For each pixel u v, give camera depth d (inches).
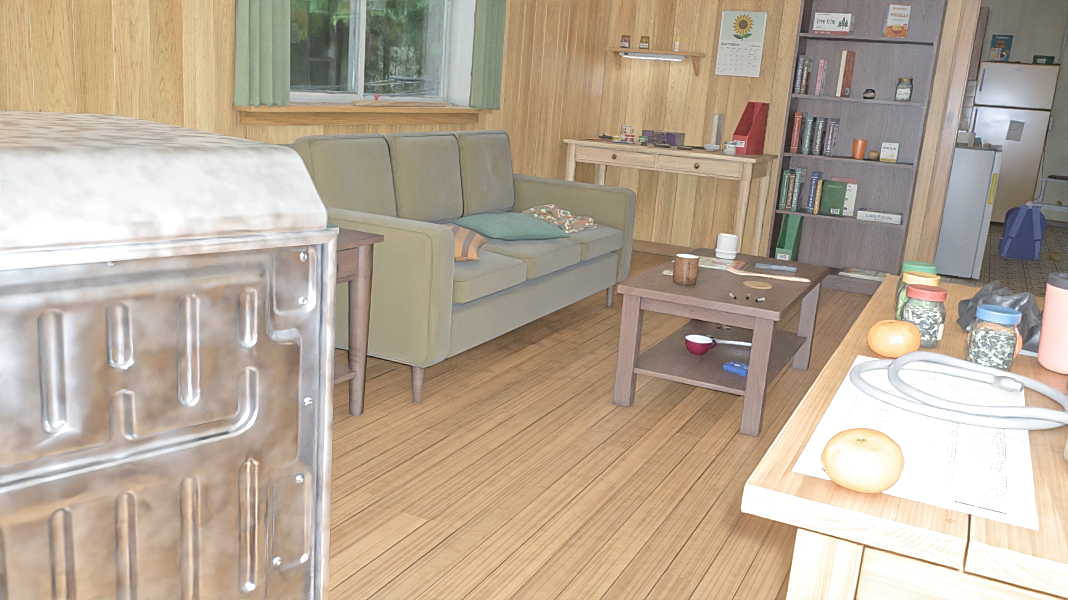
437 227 116.24
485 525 89.89
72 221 35.82
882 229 219.12
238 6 121.17
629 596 79.31
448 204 158.65
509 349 148.94
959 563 29.75
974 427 40.19
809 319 148.26
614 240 169.18
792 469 34.16
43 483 37.36
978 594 32.27
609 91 244.15
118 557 40.74
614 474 104.04
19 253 34.72
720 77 230.71
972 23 203.78
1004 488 33.84
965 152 237.88
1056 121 375.54
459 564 82.34
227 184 41.31
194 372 41.27
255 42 124.24
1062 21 368.47
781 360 134.49
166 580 42.36
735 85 229.44
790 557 88.28
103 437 38.74
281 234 42.59
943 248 244.24
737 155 212.48
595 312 177.56
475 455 106.29
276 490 46.69
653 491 100.42
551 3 209.41
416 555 83.30
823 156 212.43
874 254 220.93
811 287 133.55
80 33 104.62
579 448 110.65
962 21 204.58
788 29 221.57
